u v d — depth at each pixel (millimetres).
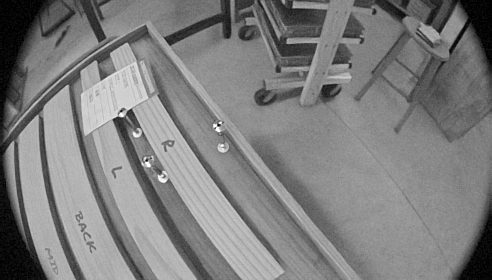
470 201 1017
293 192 1082
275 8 880
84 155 315
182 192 272
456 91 1003
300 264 264
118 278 223
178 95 376
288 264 264
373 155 1178
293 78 1149
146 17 1729
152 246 239
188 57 1463
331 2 693
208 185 278
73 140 311
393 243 949
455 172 1127
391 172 1132
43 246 218
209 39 1550
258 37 1568
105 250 239
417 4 1557
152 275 247
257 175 313
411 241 944
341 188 1093
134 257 256
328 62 978
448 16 1494
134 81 348
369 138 1225
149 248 237
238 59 1456
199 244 273
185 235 277
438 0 1546
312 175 1122
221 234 251
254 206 299
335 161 1158
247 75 1394
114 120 328
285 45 1116
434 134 1260
